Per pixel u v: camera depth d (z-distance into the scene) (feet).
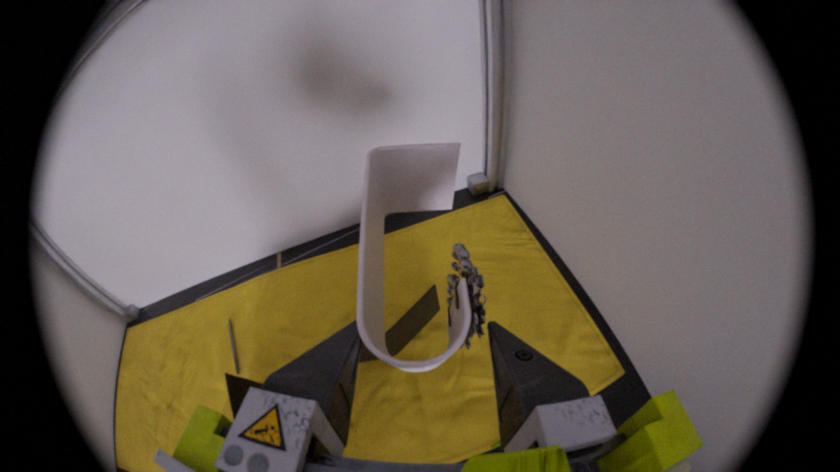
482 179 1.872
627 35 0.547
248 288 1.668
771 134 0.227
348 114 1.321
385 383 1.175
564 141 1.115
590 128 0.921
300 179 1.505
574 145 1.058
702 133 0.456
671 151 0.592
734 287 0.444
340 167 1.546
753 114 0.264
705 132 0.444
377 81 1.236
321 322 1.436
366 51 1.101
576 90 0.901
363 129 1.416
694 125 0.473
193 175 1.191
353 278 1.611
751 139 0.298
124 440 0.803
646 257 0.832
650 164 0.696
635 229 0.859
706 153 0.466
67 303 0.856
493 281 1.461
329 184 1.605
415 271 1.582
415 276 1.559
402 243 1.738
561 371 0.272
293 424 0.176
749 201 0.356
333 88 1.188
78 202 0.808
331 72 1.123
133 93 0.709
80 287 1.050
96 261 1.139
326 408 0.225
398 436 1.001
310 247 1.841
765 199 0.299
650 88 0.572
